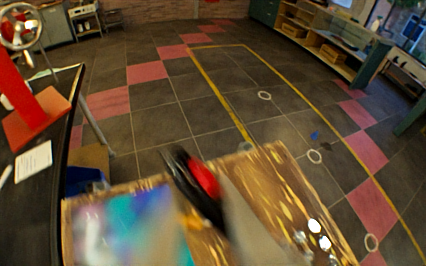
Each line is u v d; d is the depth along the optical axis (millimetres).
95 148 1187
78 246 311
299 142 1596
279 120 1760
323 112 1924
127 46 2690
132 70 2185
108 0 2869
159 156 1402
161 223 82
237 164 480
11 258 260
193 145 1492
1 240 277
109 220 359
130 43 2773
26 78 2094
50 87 655
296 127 1719
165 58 2421
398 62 2801
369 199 1241
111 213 369
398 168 1472
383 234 1036
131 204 389
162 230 76
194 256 332
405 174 1424
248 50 2800
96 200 384
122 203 387
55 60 2433
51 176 415
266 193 431
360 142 1670
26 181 392
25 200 358
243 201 97
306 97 2078
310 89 2213
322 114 1898
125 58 2404
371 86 2636
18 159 430
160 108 1746
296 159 1472
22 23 289
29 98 439
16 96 396
